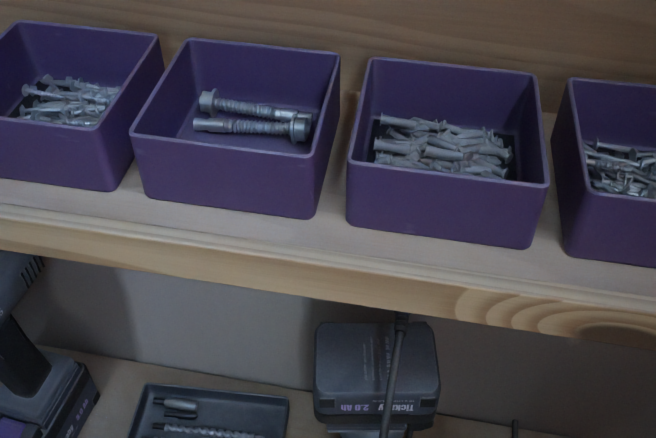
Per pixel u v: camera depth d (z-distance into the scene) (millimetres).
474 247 379
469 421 800
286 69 451
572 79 415
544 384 730
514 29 436
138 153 381
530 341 684
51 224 376
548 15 425
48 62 486
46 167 404
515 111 439
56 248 389
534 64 450
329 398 538
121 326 815
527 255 375
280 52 442
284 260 358
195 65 462
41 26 465
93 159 391
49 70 491
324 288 367
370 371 552
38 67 491
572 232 363
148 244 370
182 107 452
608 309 335
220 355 814
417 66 430
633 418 742
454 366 739
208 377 842
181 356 834
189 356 830
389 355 563
